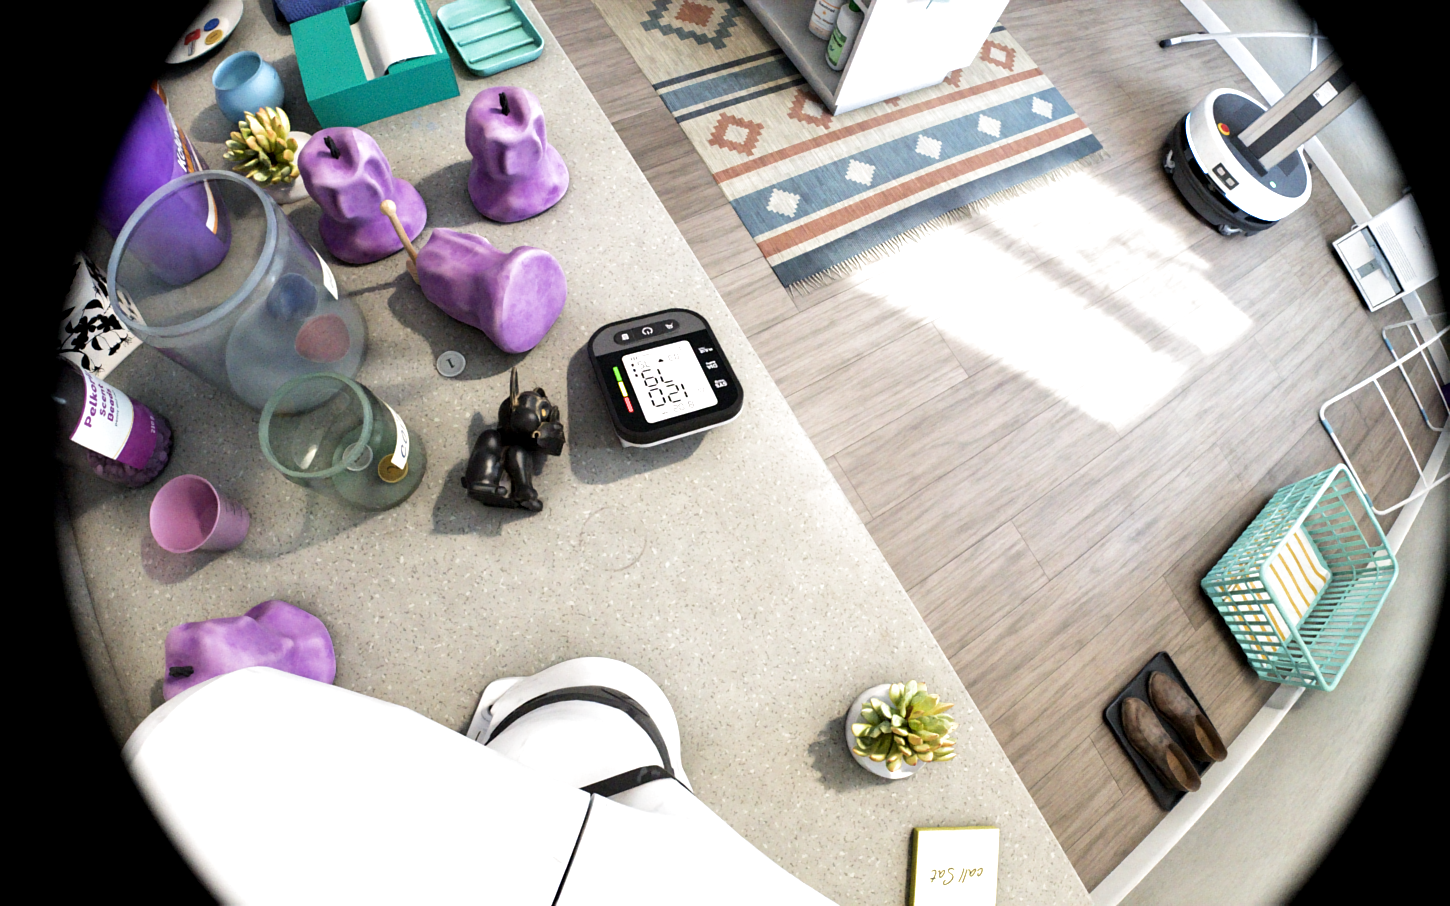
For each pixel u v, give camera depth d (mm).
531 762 259
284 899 101
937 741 454
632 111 1741
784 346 1622
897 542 1531
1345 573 1695
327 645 437
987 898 481
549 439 476
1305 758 1317
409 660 462
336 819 123
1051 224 1924
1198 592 1660
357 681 450
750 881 163
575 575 504
